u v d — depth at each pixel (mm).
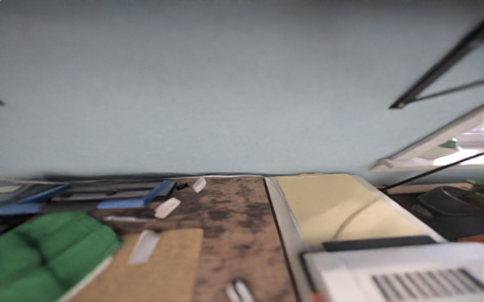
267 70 161
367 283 148
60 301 153
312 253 198
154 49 138
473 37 140
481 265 165
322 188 354
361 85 184
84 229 229
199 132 244
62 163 303
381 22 130
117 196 276
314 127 249
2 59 138
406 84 186
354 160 370
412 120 248
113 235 216
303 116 225
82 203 212
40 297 149
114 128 224
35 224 226
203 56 145
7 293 151
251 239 223
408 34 139
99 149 269
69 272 173
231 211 271
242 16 121
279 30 131
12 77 152
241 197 305
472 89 199
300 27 130
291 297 163
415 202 408
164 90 174
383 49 149
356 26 131
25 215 248
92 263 180
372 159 371
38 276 166
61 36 126
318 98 197
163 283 170
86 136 236
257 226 243
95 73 153
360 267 161
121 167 332
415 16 128
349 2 117
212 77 164
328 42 141
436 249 186
